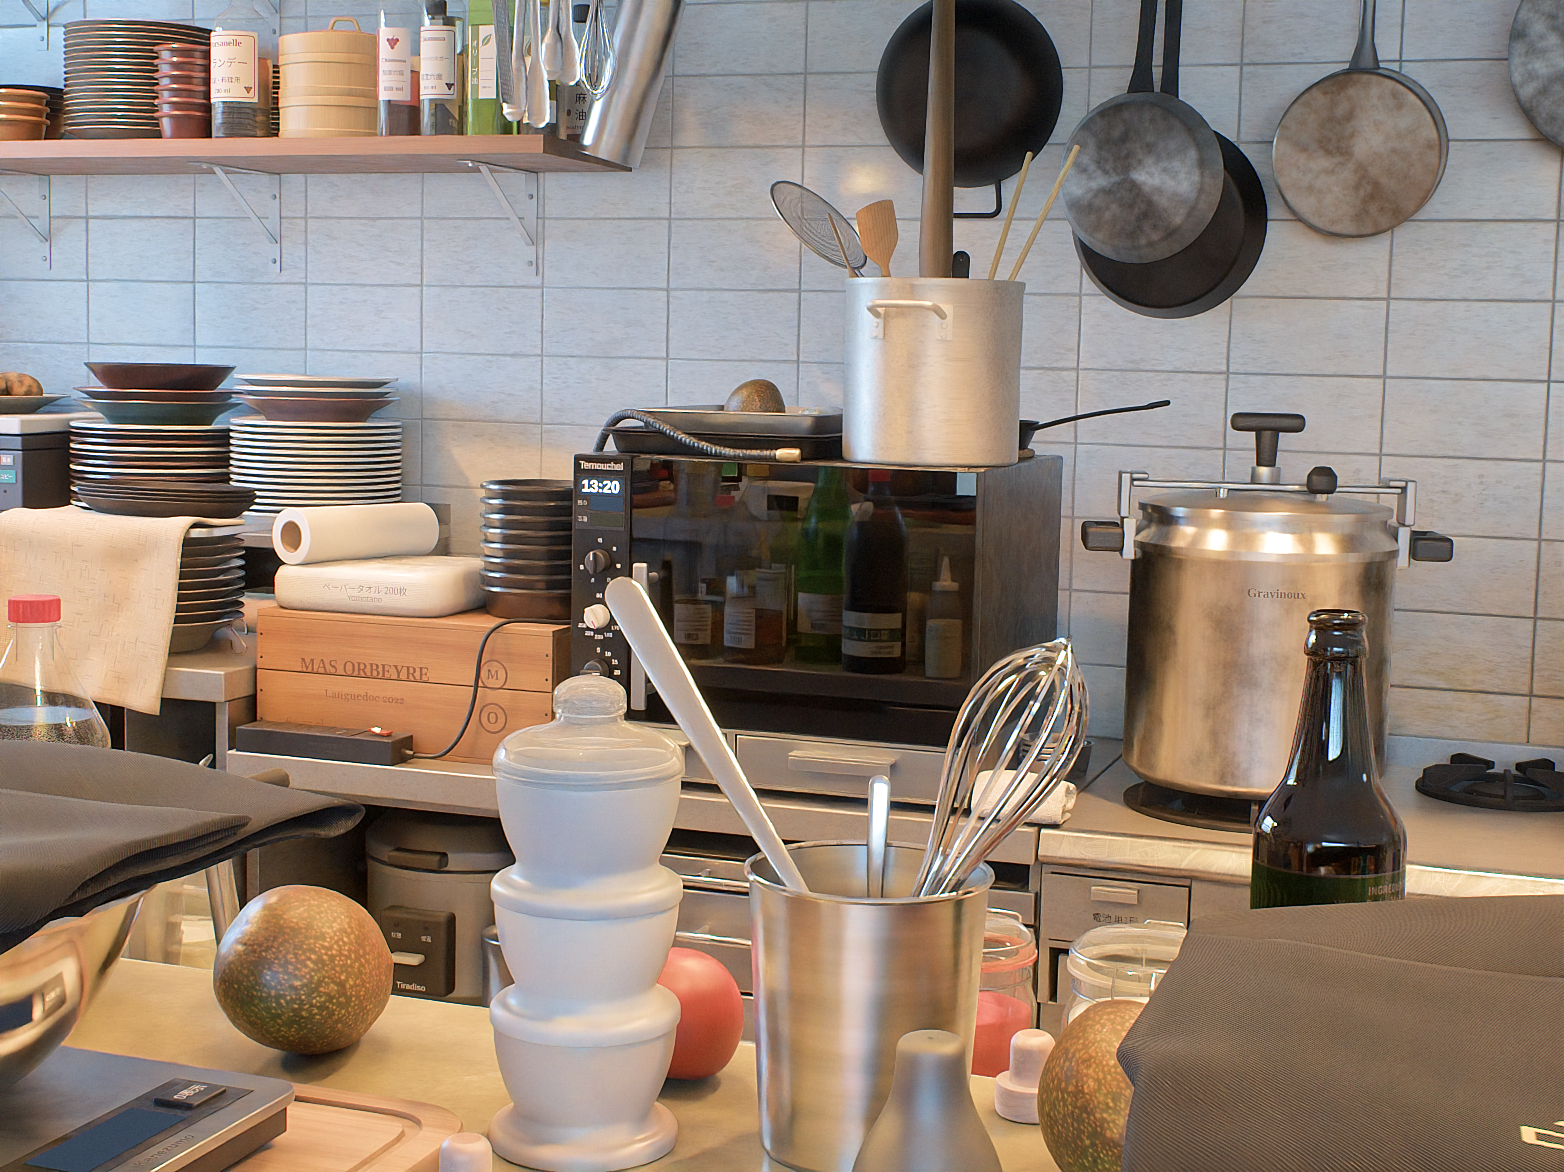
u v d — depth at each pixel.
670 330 3.104
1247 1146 0.486
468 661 2.652
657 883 0.844
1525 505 2.735
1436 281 2.747
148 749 2.840
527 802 0.823
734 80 3.038
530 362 3.182
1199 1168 0.480
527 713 2.631
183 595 2.803
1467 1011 0.594
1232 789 2.377
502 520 2.685
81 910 0.703
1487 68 2.705
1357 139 2.646
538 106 2.600
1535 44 2.570
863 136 2.982
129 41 3.092
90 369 3.154
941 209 2.586
